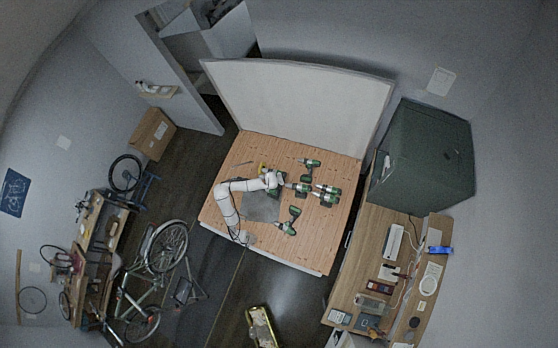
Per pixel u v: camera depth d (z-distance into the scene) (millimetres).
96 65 1773
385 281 1274
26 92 943
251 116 1786
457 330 483
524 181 380
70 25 1111
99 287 2299
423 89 963
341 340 1394
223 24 1896
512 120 475
